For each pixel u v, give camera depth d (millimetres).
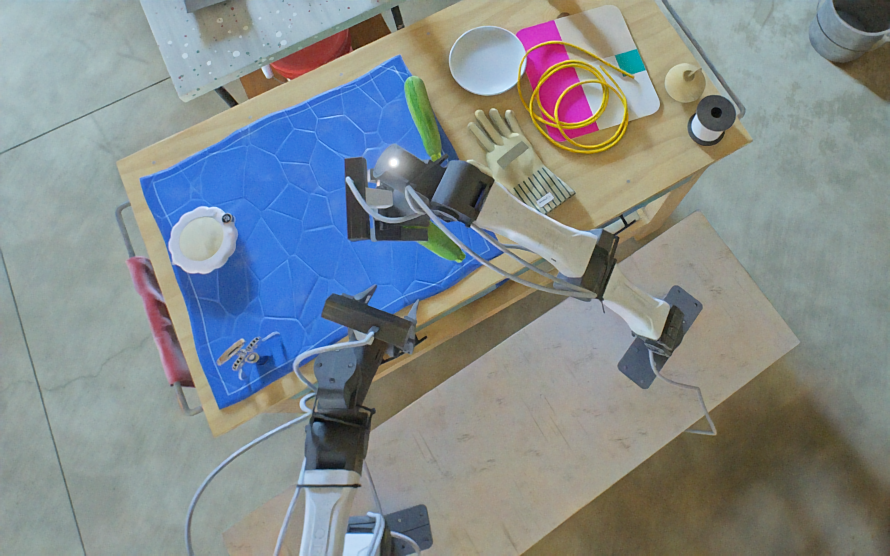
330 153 1532
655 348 1305
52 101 2511
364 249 1457
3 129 2470
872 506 2048
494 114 1544
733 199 2387
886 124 2491
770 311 1432
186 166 1521
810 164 2435
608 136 1553
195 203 1492
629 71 1608
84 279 2280
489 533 1284
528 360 1395
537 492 1309
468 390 1374
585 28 1649
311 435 983
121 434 2111
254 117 1566
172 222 1475
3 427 2117
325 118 1563
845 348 2210
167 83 2538
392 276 1432
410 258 1450
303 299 1416
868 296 2270
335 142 1540
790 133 2477
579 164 1528
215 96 2520
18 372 2174
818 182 2411
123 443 2102
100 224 2347
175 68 1720
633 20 1661
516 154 1508
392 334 1011
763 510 2043
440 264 1445
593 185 1511
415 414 1358
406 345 1123
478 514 1295
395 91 1589
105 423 2122
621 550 2005
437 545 1277
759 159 2441
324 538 917
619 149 1541
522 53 1612
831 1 2405
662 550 2005
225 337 1392
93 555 1995
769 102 2520
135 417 2128
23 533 2014
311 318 1404
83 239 2328
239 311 1410
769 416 2137
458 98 1585
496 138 1528
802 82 2550
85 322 2230
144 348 2202
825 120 2496
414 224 1157
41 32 2613
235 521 2028
